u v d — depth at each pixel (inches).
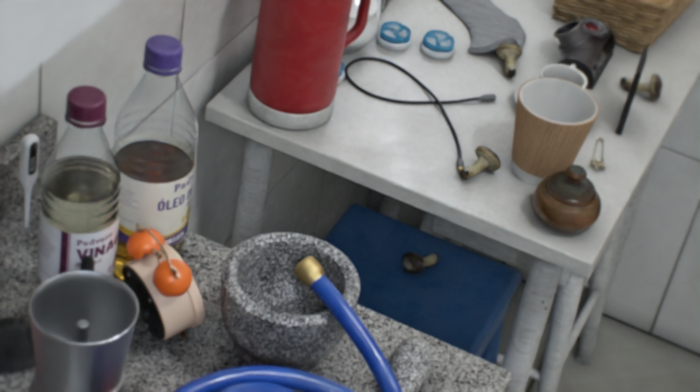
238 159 87.70
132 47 68.64
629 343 113.82
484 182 76.96
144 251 55.70
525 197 76.50
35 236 61.05
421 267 87.98
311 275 54.44
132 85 70.21
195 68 76.42
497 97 83.15
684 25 92.17
